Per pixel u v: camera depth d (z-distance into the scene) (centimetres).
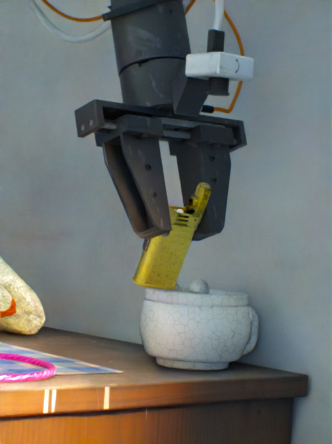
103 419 80.5
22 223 126.2
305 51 95.0
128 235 111.7
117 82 114.4
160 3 86.0
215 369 90.8
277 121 97.0
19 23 128.9
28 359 86.6
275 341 95.8
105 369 86.6
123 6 85.5
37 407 75.0
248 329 91.6
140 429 82.7
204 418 86.8
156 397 81.6
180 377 85.2
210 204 85.7
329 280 91.6
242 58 81.2
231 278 100.3
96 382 79.6
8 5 130.9
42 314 109.8
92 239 116.2
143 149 82.7
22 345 100.7
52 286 121.1
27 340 105.2
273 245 96.6
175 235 84.7
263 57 98.7
